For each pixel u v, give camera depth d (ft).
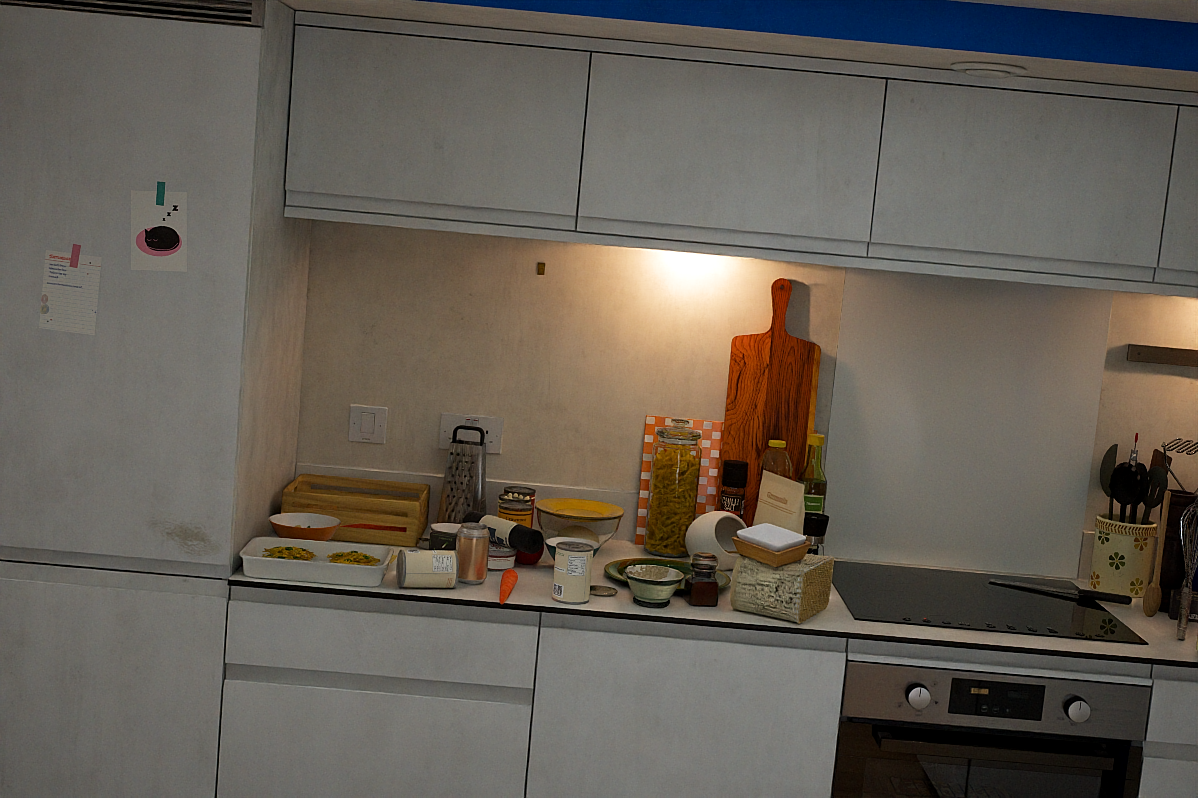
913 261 10.927
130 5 9.676
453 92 10.691
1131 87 10.705
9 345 9.928
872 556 12.298
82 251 9.857
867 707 10.242
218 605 10.141
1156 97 10.714
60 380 9.957
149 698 10.215
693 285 12.056
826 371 12.142
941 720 10.255
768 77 10.685
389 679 10.259
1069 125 10.735
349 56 10.659
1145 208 10.807
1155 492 11.986
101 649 10.174
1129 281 10.922
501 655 10.189
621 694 10.225
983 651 10.251
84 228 9.840
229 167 9.797
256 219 10.001
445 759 10.274
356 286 12.046
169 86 9.734
